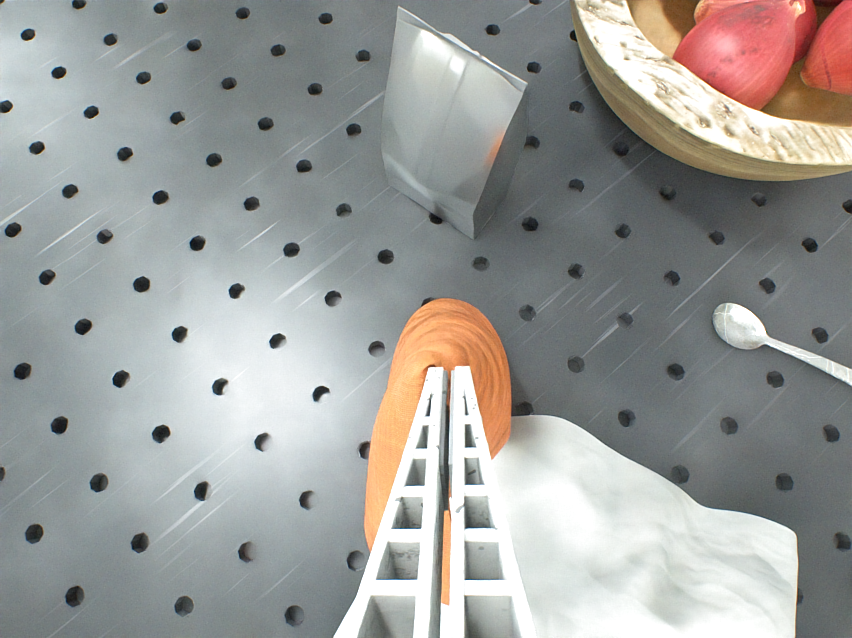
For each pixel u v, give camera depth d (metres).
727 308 0.405
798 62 0.449
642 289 0.420
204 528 0.374
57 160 0.445
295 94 0.462
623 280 0.422
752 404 0.398
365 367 0.403
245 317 0.412
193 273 0.421
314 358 0.405
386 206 0.436
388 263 0.437
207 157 0.447
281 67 0.469
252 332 0.409
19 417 0.393
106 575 0.366
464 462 0.121
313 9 0.485
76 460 0.385
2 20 0.480
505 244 0.429
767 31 0.344
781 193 0.441
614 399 0.398
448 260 0.425
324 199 0.438
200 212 0.434
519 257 0.426
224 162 0.445
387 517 0.111
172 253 0.425
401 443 0.174
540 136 0.453
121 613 0.361
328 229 0.431
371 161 0.446
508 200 0.438
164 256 0.424
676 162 0.448
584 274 0.423
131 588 0.364
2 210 0.434
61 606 0.361
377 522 0.200
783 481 0.394
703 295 0.419
